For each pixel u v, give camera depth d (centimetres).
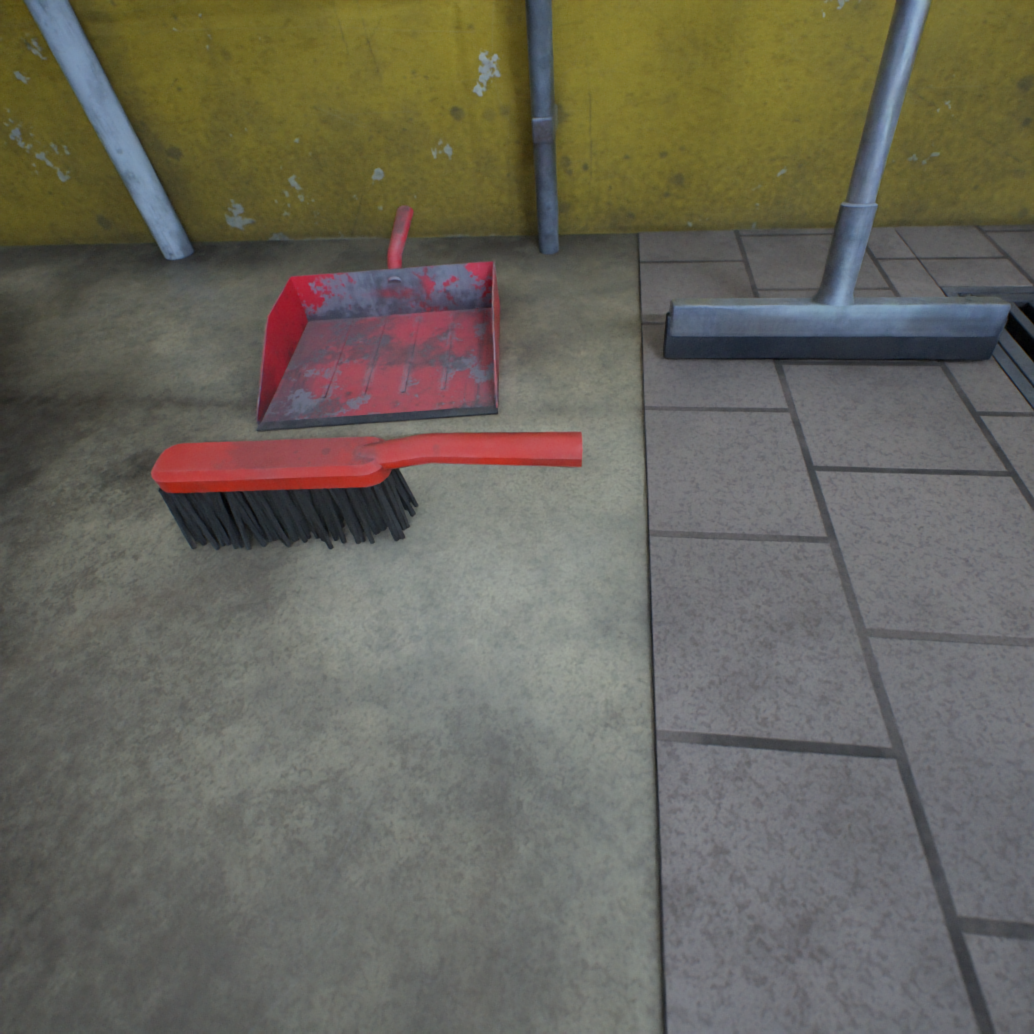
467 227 79.6
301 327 64.4
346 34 64.8
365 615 38.7
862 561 38.8
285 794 31.2
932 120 65.3
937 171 68.9
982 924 25.4
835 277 49.6
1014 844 27.3
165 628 39.0
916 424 47.8
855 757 30.4
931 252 68.2
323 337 63.7
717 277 67.2
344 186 77.2
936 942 25.0
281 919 27.4
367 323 65.3
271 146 74.4
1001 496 42.0
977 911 25.7
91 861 29.6
